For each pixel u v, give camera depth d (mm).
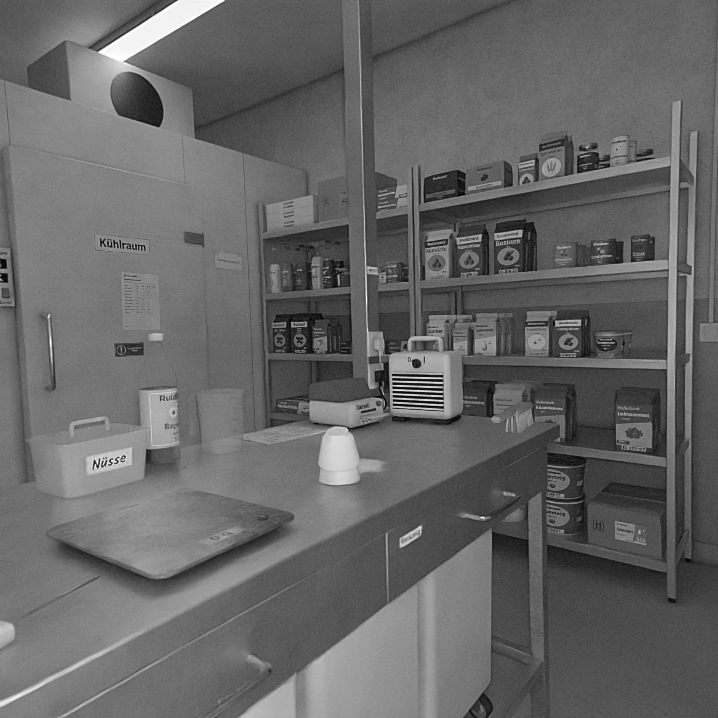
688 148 2558
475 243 2733
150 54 3481
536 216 3002
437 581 1359
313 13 3069
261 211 3613
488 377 3241
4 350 2493
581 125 2832
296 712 981
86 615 587
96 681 518
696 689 1765
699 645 1993
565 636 2054
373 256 1860
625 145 2306
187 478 1100
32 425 2511
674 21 2563
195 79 3831
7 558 743
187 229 3125
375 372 1854
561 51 2869
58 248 2583
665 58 2592
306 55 3530
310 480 1059
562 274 2450
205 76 3789
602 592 2373
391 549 914
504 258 2669
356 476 1036
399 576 934
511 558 2720
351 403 1556
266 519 799
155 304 2975
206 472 1141
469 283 2730
